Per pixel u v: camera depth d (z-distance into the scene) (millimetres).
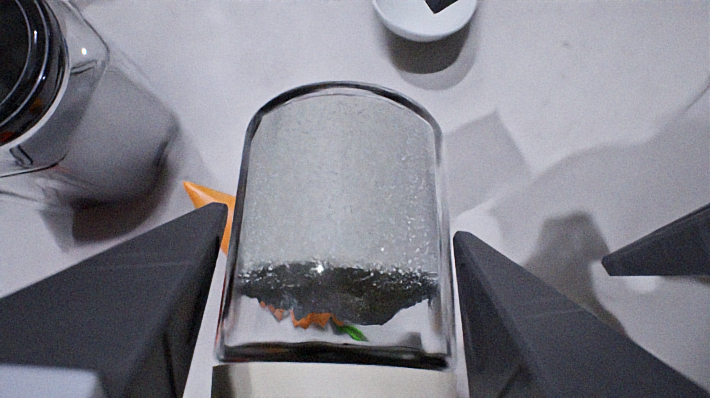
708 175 309
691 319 295
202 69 315
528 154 309
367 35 320
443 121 312
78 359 58
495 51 320
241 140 308
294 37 319
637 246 96
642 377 70
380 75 316
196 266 83
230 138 308
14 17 190
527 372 73
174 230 93
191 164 304
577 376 68
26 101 187
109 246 295
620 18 325
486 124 312
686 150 312
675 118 315
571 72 319
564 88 317
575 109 315
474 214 303
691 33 325
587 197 306
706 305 296
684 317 295
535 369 70
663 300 296
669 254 92
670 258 92
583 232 302
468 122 312
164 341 71
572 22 324
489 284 91
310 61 317
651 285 298
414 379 91
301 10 322
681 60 321
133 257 81
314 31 320
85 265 77
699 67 321
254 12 322
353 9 323
